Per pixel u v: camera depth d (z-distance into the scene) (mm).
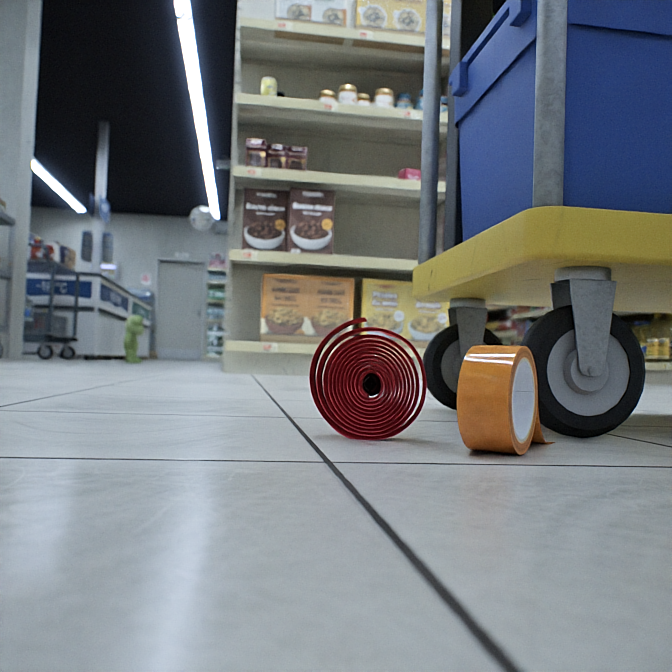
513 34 684
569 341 576
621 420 579
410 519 249
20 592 159
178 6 5176
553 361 572
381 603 161
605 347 571
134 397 918
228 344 2611
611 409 575
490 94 757
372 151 3102
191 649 131
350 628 145
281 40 2840
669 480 365
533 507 280
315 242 2719
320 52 2903
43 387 1092
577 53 612
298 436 513
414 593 168
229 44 6007
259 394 1123
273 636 139
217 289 13483
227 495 281
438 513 261
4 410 644
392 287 2773
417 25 2820
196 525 229
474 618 153
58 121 8167
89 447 410
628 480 360
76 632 137
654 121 624
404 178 2834
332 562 192
